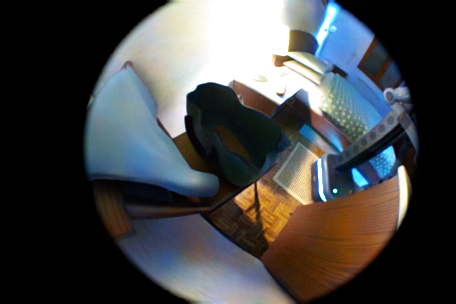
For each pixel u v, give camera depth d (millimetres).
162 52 274
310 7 520
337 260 178
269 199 887
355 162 703
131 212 57
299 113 1120
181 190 129
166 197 225
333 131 975
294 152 1159
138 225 127
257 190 909
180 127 663
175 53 324
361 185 1116
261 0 311
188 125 372
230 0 243
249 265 369
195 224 437
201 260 199
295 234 503
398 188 142
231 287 142
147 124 160
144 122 147
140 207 71
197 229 400
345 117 794
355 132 789
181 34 272
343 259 163
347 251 177
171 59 332
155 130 199
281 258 405
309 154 1184
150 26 145
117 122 62
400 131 315
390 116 351
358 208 273
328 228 342
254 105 789
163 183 93
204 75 546
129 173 56
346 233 241
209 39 388
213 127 576
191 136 403
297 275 237
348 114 771
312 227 438
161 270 76
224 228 714
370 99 1842
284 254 419
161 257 106
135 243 82
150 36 180
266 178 975
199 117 334
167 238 180
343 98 858
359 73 1737
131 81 123
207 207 348
